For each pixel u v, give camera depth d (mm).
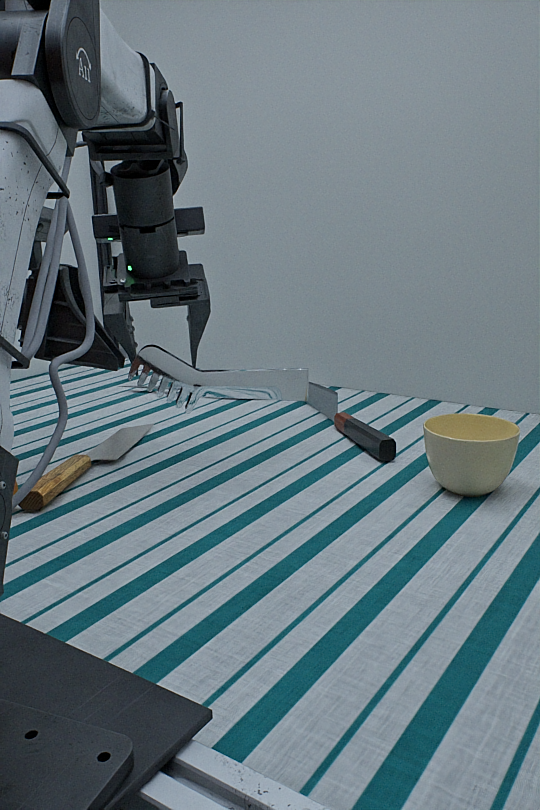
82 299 810
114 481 799
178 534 668
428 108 997
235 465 840
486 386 1043
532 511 701
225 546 642
